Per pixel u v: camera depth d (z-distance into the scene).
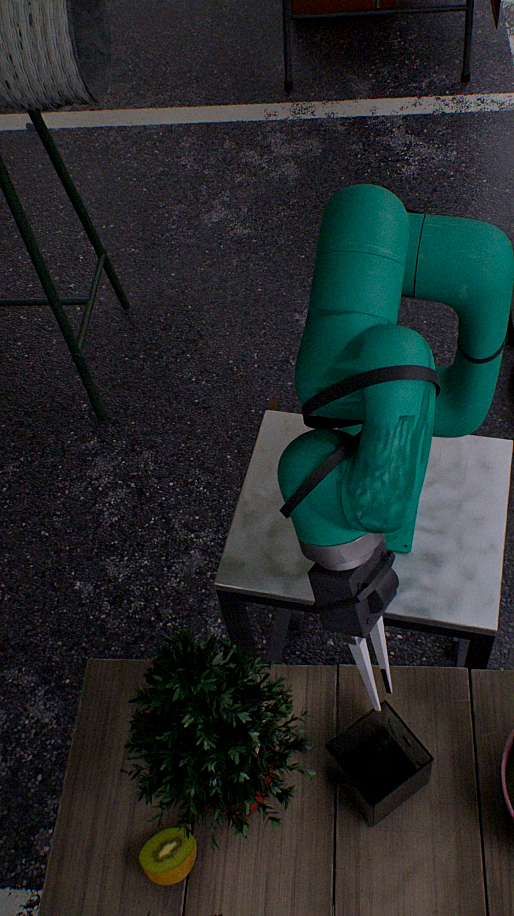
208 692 0.712
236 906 0.874
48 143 1.971
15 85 1.589
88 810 0.941
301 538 0.770
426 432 0.721
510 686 0.984
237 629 1.259
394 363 0.699
